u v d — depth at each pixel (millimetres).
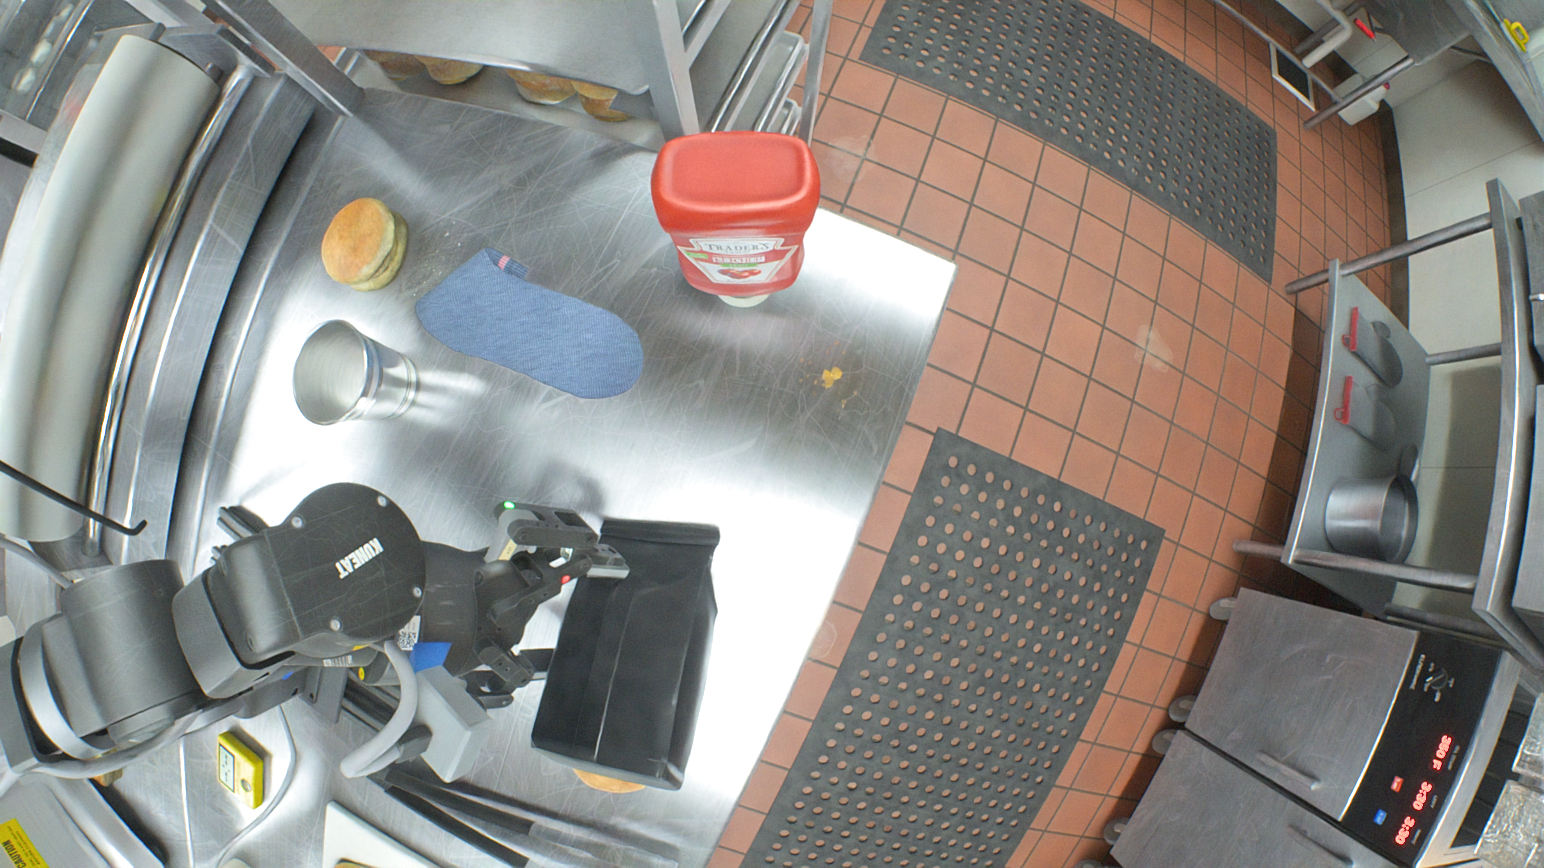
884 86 1341
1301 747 752
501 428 409
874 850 1262
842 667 1287
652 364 410
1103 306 1320
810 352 410
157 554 376
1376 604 1041
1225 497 1303
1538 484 392
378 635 159
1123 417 1310
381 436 408
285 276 414
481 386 410
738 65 621
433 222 414
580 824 397
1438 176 1044
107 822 341
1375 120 1357
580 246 413
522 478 407
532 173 416
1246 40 1361
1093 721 1283
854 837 1264
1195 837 899
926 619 1284
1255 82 1353
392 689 381
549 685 305
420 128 418
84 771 88
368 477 407
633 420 409
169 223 319
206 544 405
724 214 249
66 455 260
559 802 398
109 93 206
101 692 95
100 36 716
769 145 249
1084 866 1225
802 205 250
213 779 395
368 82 623
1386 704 591
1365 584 1044
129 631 108
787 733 1285
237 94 328
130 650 107
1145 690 1285
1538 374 452
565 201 415
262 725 399
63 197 204
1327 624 822
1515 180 665
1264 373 1315
